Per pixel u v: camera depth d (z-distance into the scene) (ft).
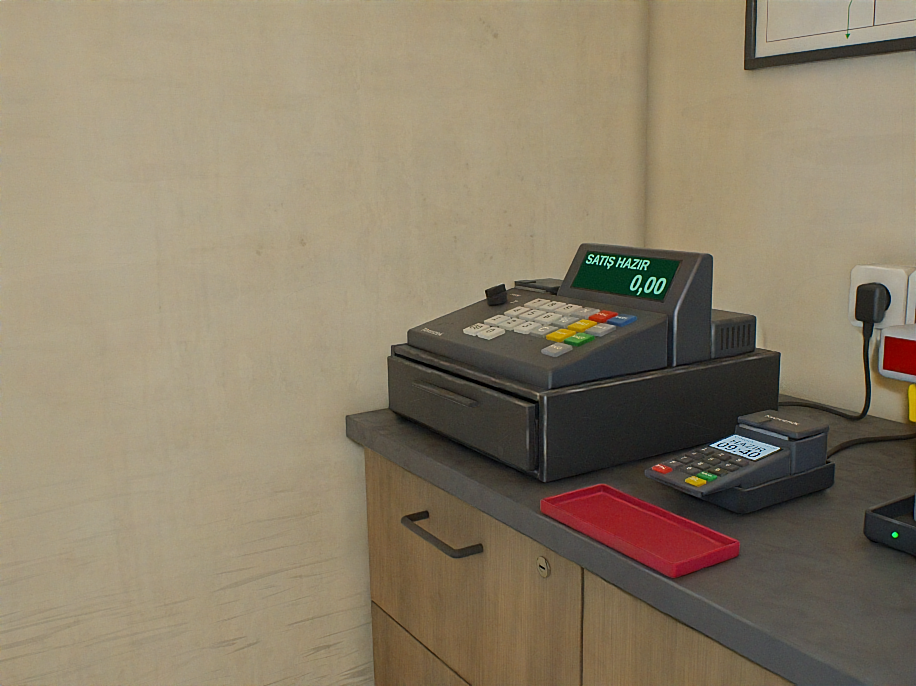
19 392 3.570
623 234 5.126
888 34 3.764
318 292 4.190
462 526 3.599
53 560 3.738
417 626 4.056
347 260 4.243
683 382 3.547
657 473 2.984
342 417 4.356
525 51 4.589
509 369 3.459
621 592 2.797
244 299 4.006
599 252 4.053
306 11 3.953
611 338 3.415
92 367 3.705
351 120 4.145
